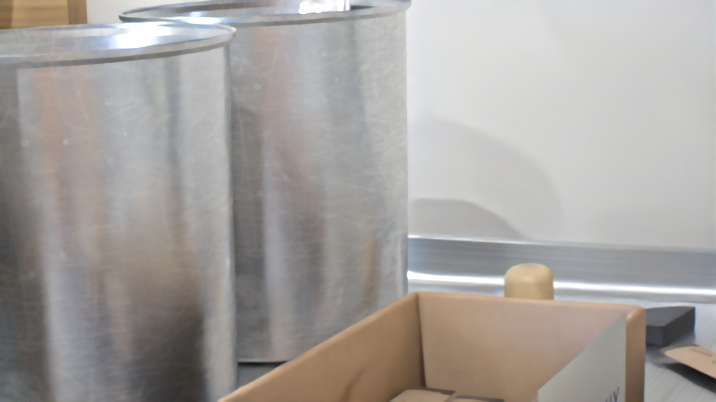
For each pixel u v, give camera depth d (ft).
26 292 1.528
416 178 2.619
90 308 1.532
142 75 1.532
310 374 1.495
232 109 1.915
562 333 1.638
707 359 1.790
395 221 2.022
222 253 1.644
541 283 1.957
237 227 1.934
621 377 1.515
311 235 1.936
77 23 2.886
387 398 1.652
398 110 2.021
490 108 2.539
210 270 1.618
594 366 1.432
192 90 1.580
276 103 1.909
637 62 2.407
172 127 1.560
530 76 2.499
